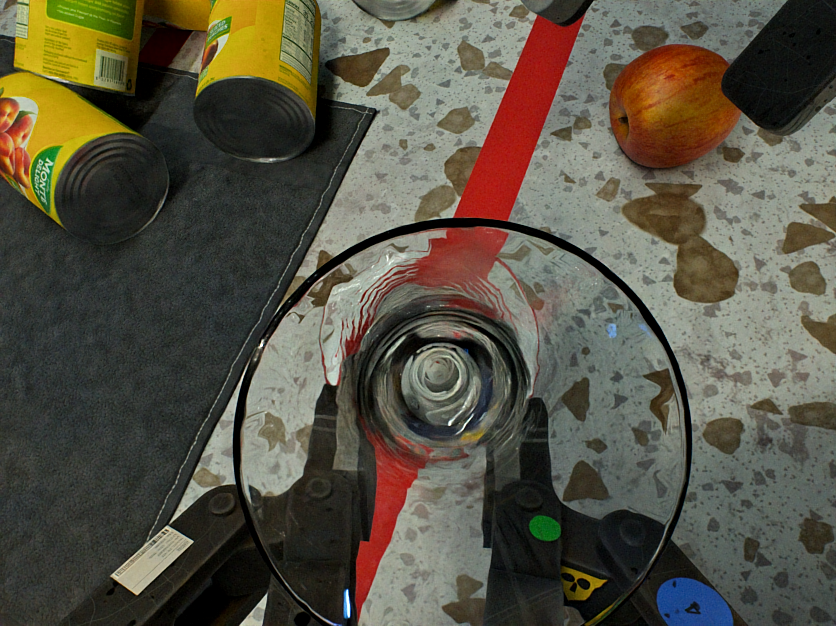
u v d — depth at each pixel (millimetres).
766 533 284
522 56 435
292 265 381
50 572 319
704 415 311
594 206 373
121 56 414
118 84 419
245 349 360
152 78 475
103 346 375
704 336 328
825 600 269
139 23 425
